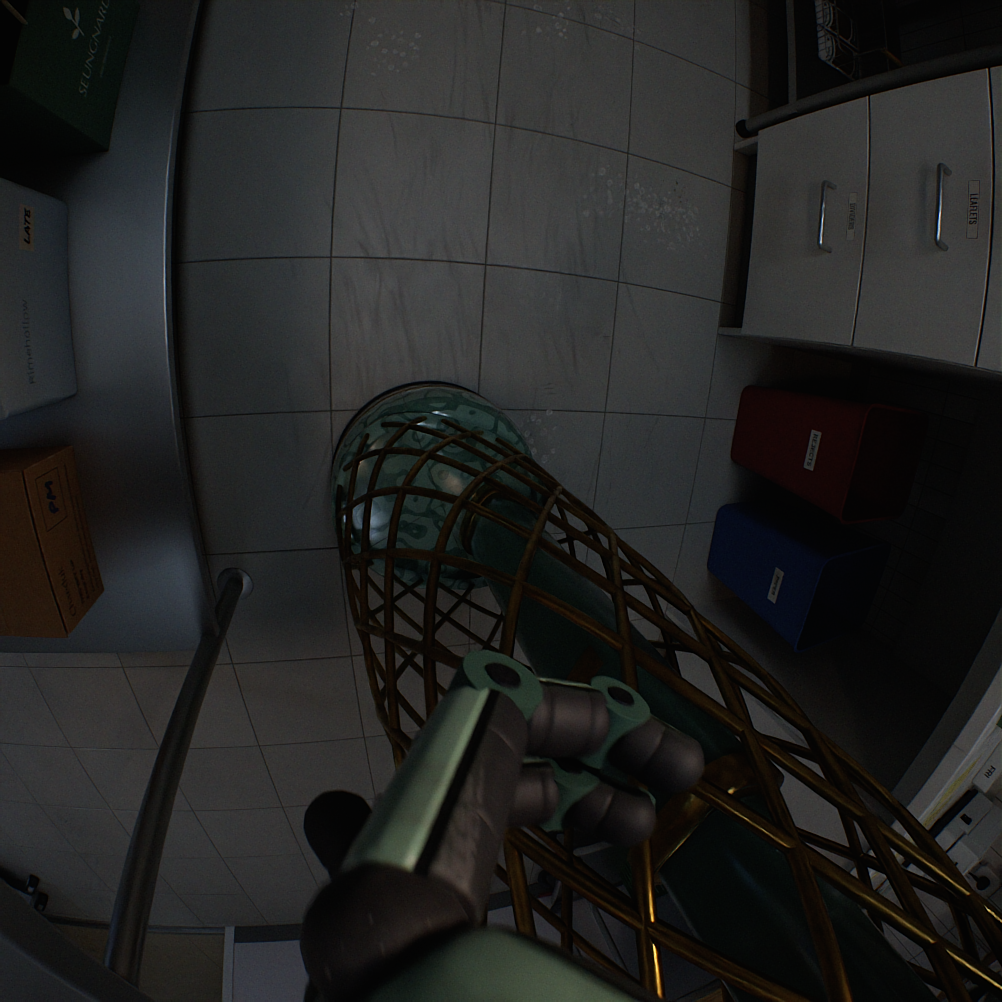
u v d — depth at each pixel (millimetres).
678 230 947
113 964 238
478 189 802
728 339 1092
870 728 876
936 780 534
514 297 908
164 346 562
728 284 1034
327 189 723
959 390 934
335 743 1192
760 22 767
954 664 946
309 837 68
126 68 376
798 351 1174
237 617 976
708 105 841
